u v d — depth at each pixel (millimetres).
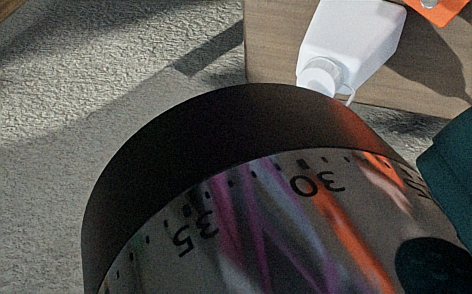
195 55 550
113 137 443
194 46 565
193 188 88
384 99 414
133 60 546
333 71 308
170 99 486
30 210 378
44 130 455
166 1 663
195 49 560
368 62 327
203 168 91
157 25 610
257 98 106
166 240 82
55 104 487
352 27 338
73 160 421
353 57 315
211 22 610
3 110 482
